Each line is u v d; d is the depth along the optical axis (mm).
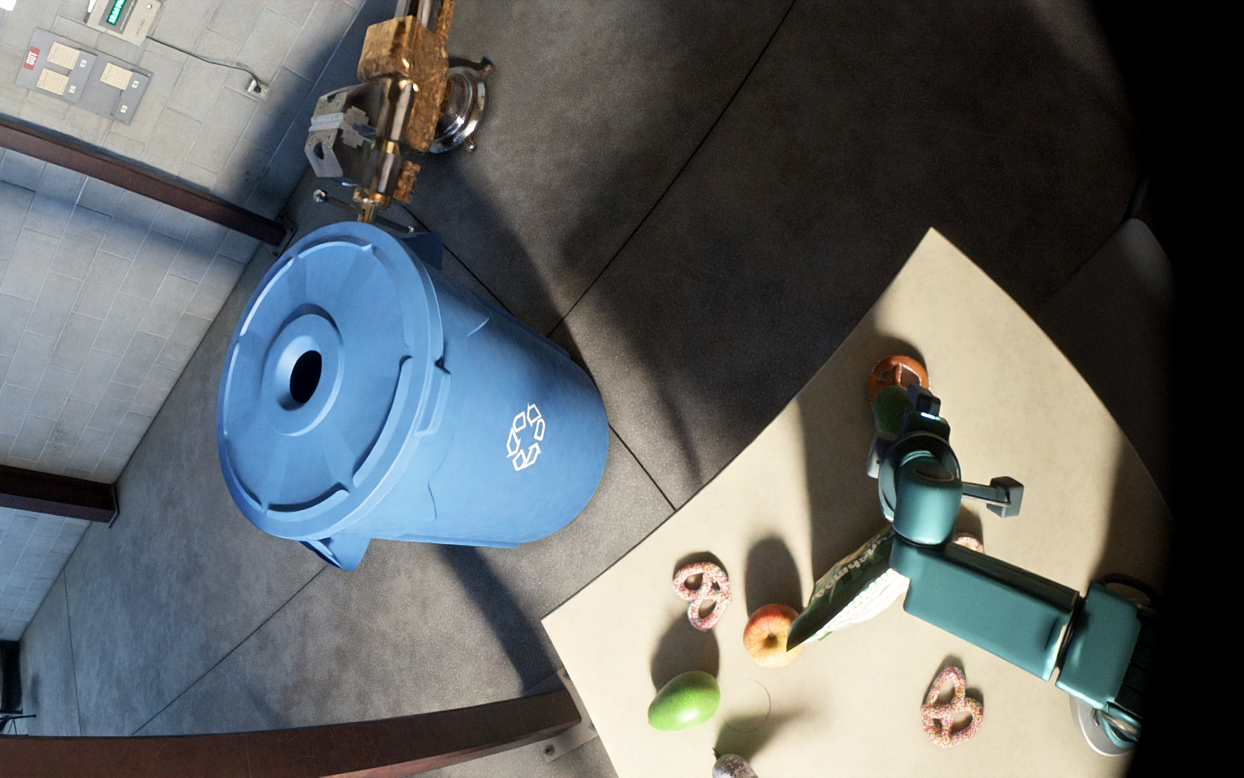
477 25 1987
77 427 3966
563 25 1617
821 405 485
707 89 1164
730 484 582
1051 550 193
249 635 2629
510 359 1162
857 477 433
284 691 2330
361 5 2388
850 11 743
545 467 1236
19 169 2719
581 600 742
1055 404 205
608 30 1455
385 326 1078
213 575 2997
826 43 827
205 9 2333
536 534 1446
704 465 1132
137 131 2689
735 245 1106
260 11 2365
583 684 704
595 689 685
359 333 1140
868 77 739
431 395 966
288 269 1405
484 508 1238
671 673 596
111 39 2370
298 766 878
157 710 3195
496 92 1883
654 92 1318
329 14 2404
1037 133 346
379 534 1244
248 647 2611
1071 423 183
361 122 1859
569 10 1592
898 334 398
